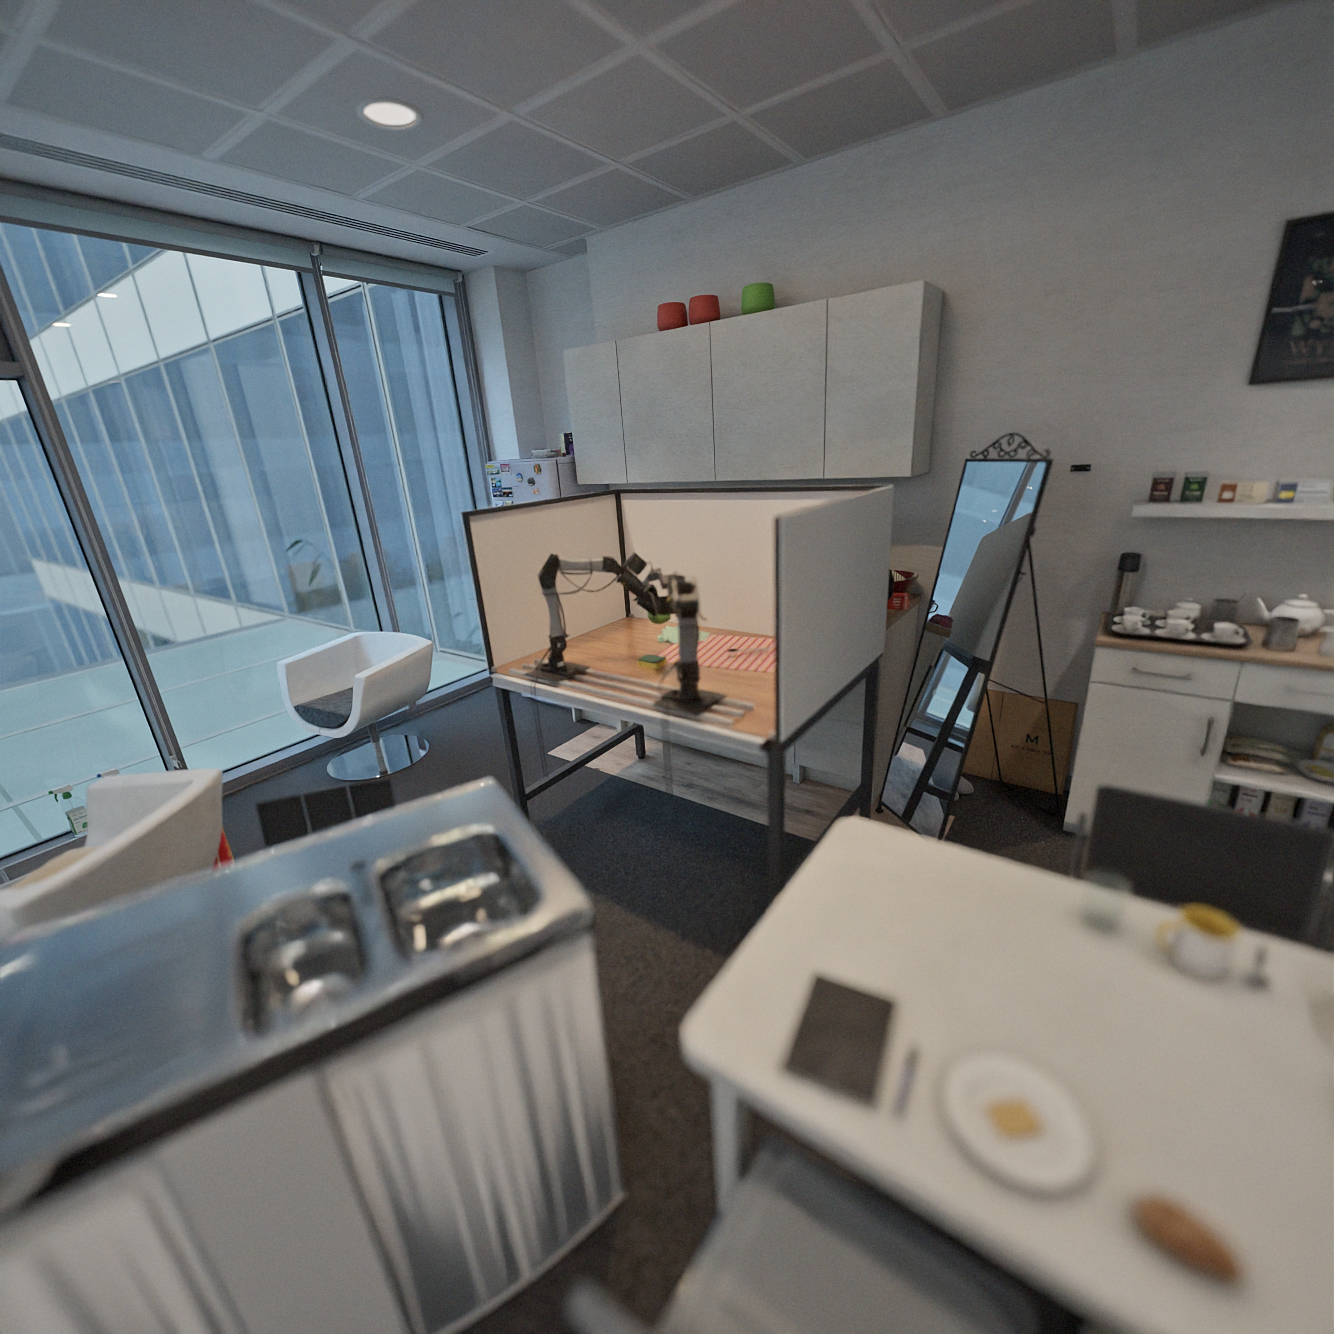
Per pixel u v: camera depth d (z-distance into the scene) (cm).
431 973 103.1
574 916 116.1
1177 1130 88.1
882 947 122.6
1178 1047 99.6
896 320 254.0
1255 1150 85.2
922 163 257.8
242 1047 92.9
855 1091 94.9
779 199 294.0
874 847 152.1
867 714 264.5
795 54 201.0
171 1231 91.4
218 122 217.9
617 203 314.3
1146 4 188.0
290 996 116.8
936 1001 110.3
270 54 184.1
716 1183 151.1
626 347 332.0
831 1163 153.7
